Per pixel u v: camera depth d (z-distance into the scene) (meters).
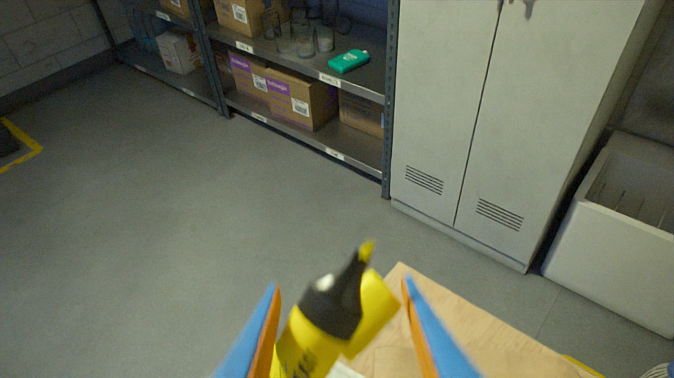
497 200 1.490
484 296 1.593
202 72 2.700
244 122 2.429
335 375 0.512
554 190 1.322
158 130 2.421
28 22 2.516
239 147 2.276
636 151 1.497
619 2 0.941
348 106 2.039
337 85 1.726
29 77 2.640
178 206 2.000
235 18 1.984
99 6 2.774
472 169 1.480
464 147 1.446
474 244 1.723
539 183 1.341
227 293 1.662
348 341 0.184
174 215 1.962
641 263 1.335
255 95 2.298
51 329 1.596
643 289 1.386
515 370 0.491
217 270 1.739
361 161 1.934
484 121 1.337
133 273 1.751
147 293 1.682
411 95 1.461
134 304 1.651
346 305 0.180
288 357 0.186
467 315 0.561
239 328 1.558
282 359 0.188
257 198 2.008
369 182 2.041
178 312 1.616
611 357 1.414
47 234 1.924
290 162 2.171
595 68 1.049
